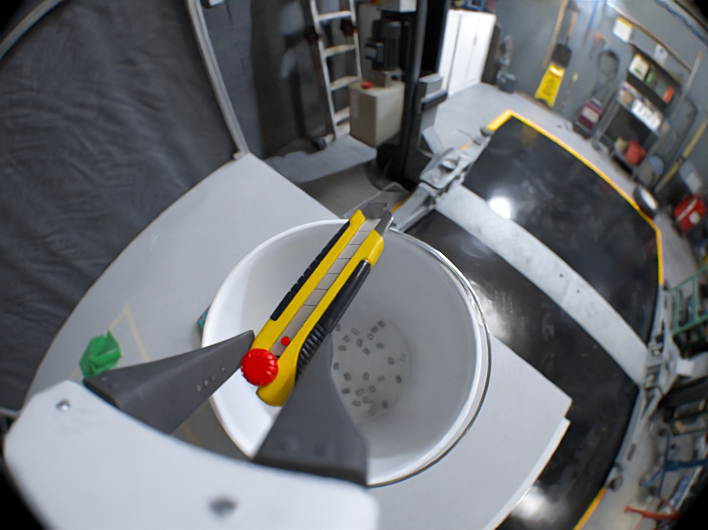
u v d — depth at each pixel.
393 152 1.562
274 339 0.152
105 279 0.582
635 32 0.777
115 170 0.488
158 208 0.691
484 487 0.326
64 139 0.295
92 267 0.548
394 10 0.724
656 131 1.284
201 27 0.405
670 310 1.059
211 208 0.707
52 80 0.170
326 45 1.535
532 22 1.849
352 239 0.191
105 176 0.467
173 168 0.662
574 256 1.402
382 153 1.645
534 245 1.433
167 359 0.090
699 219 1.151
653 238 1.469
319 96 1.695
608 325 1.104
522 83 2.681
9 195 0.182
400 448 0.229
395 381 0.460
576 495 0.584
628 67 1.222
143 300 0.550
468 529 0.270
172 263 0.610
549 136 2.182
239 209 0.698
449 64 2.058
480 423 0.405
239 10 0.916
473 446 0.381
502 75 2.552
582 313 1.173
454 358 0.279
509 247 1.429
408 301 0.403
